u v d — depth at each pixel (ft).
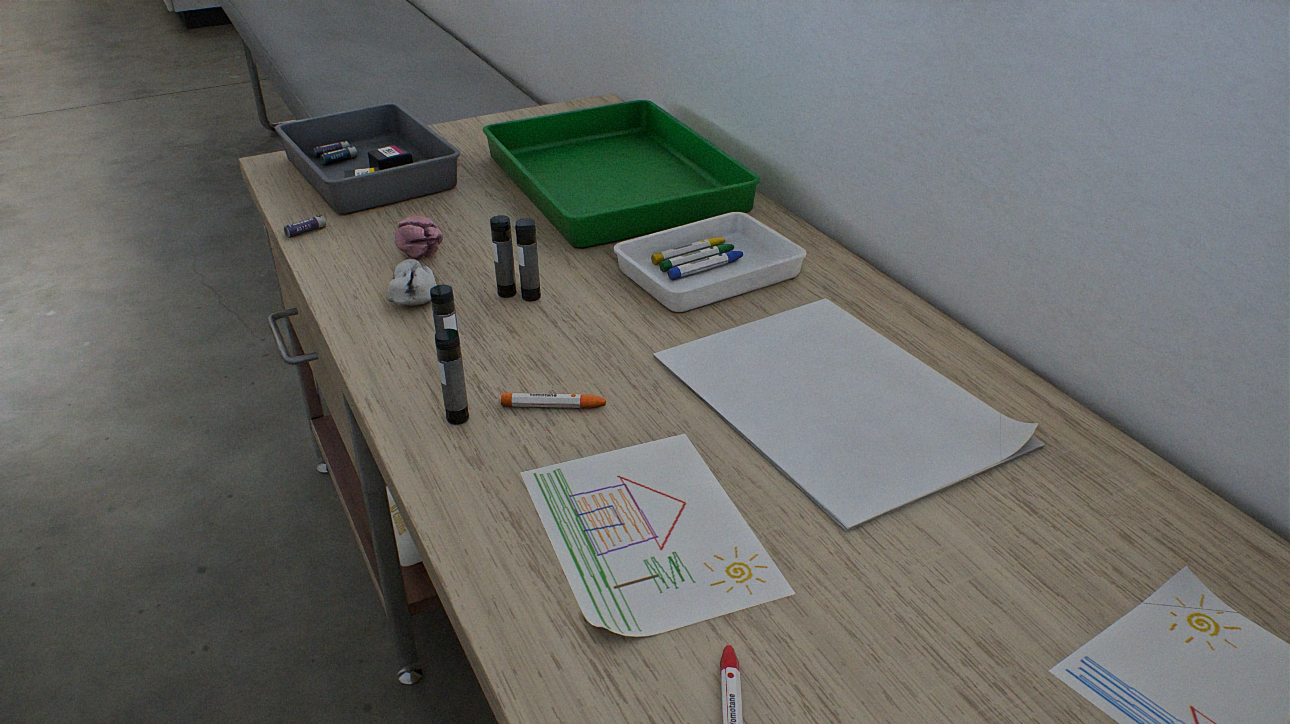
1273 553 2.618
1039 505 2.786
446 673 4.635
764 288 3.810
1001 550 2.644
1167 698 2.251
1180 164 2.738
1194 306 2.808
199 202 8.980
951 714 2.228
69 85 11.750
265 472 5.853
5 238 8.449
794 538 2.695
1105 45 2.854
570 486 2.884
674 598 2.522
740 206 4.296
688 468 2.941
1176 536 2.676
